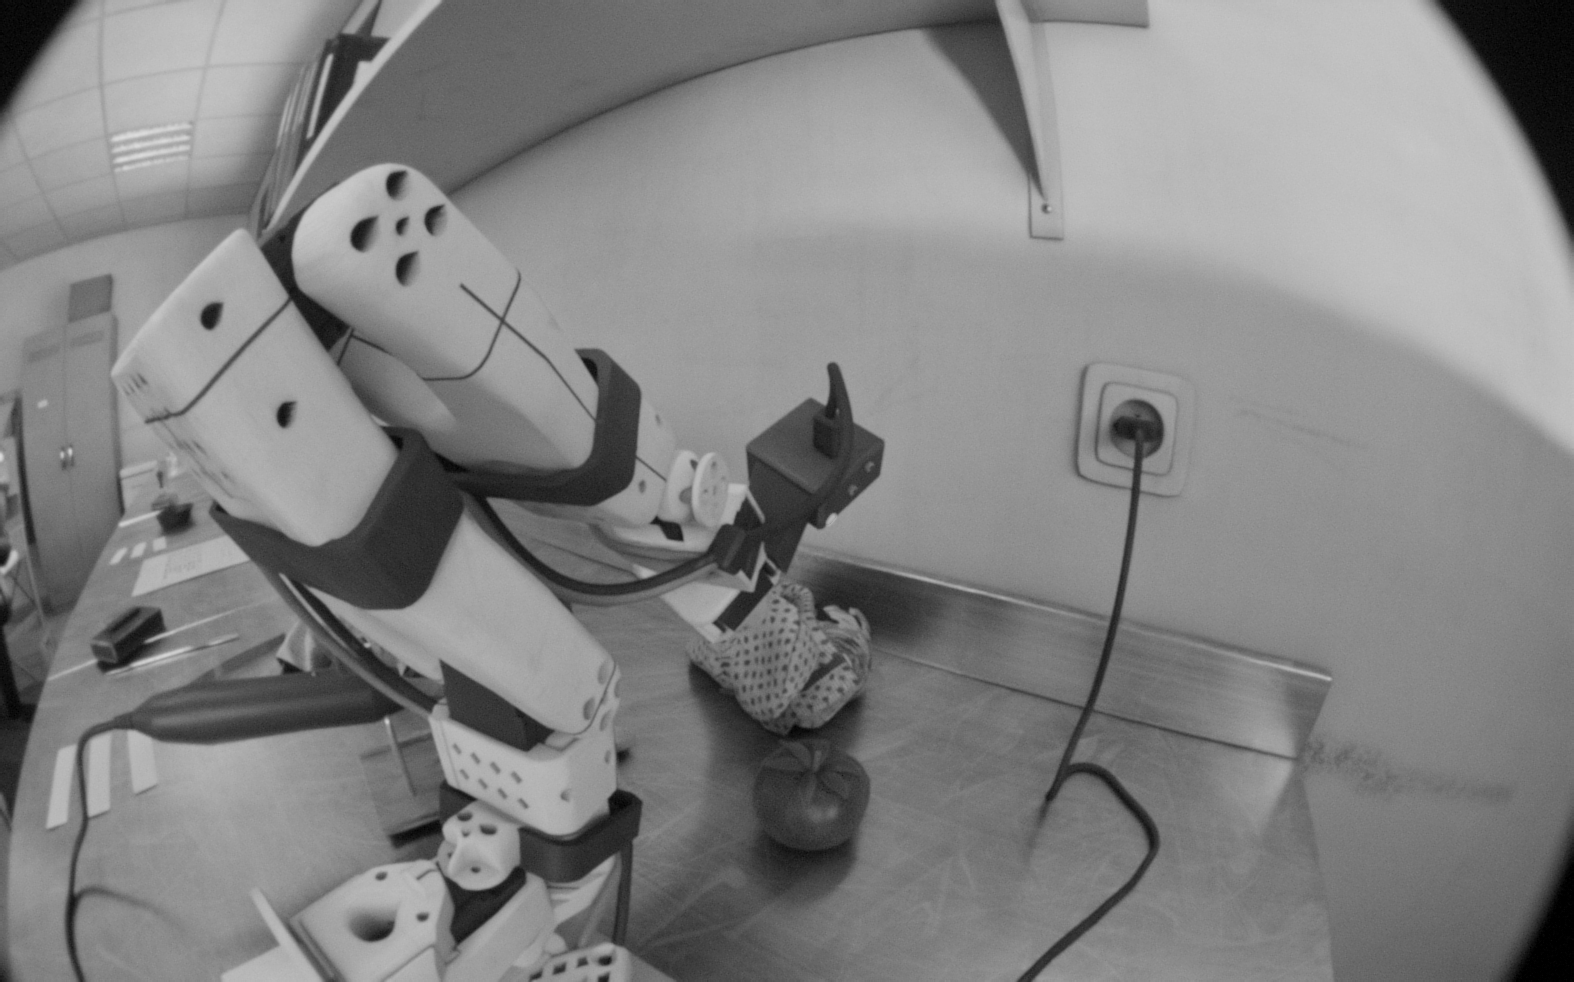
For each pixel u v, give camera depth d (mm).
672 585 193
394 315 72
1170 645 324
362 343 108
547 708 123
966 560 427
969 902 220
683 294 518
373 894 114
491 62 353
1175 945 167
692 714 372
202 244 2427
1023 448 382
